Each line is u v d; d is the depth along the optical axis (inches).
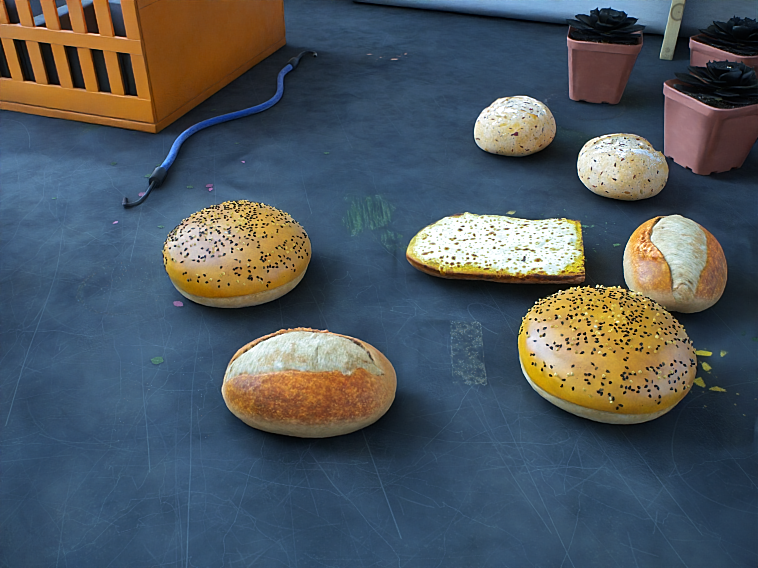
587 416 19.19
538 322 20.30
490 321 23.06
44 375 20.90
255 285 22.61
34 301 23.73
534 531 16.78
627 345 19.06
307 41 45.85
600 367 18.73
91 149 32.97
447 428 19.35
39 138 33.88
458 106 37.41
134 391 20.39
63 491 17.60
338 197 29.53
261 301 23.20
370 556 16.22
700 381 20.87
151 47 32.70
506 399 20.25
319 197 29.52
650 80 40.68
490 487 17.79
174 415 19.66
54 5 32.40
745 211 28.85
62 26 36.82
